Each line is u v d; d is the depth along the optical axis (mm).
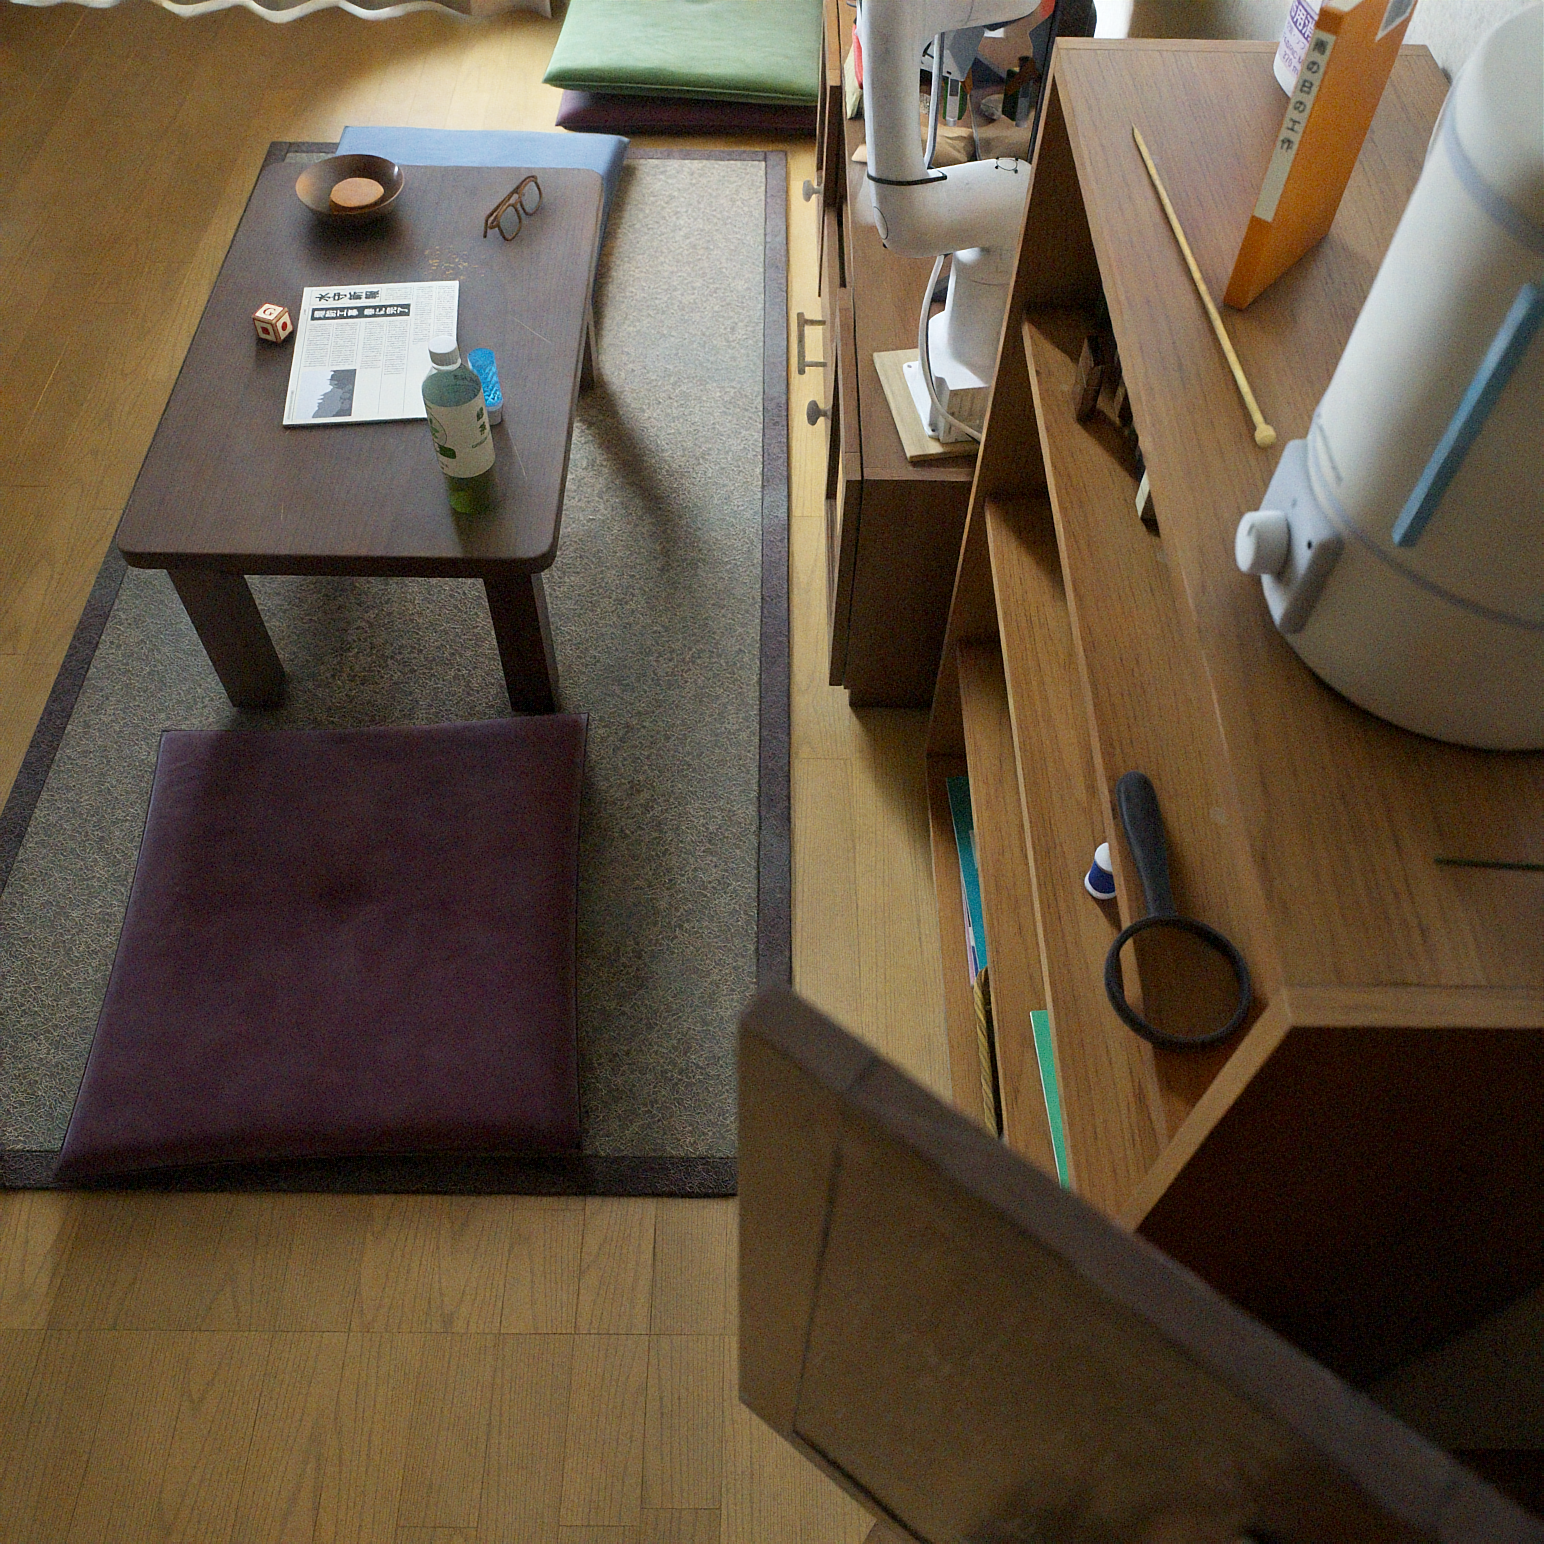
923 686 1796
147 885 1587
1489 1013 552
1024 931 1323
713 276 2398
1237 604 681
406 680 1852
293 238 1884
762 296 2367
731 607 1941
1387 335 548
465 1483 1292
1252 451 748
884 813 1748
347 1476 1293
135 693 1831
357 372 1708
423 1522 1272
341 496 1588
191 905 1562
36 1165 1454
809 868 1698
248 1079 1449
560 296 1818
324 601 1933
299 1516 1273
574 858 1648
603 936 1628
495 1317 1380
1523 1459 756
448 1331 1371
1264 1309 902
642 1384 1345
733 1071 1530
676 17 2672
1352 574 601
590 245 1887
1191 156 921
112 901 1644
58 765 1759
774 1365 596
